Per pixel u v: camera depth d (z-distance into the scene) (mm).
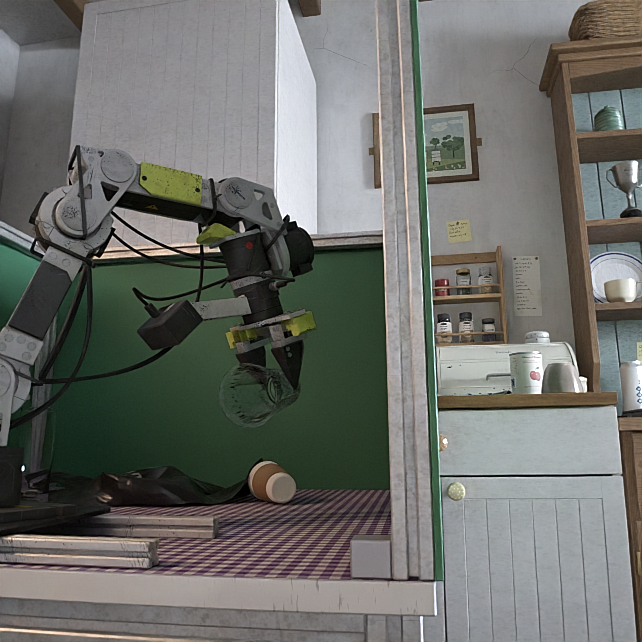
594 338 1673
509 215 1996
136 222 1586
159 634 455
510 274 1957
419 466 433
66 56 2474
